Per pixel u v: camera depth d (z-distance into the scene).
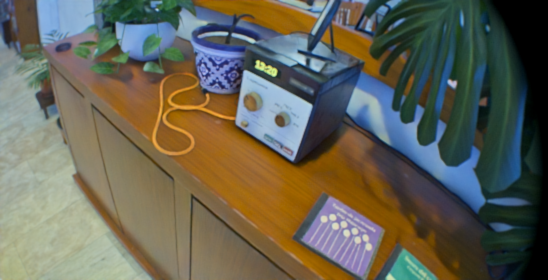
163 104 0.685
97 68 0.711
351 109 0.756
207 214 0.593
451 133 0.300
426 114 0.337
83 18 1.653
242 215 0.481
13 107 2.074
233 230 0.559
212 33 0.744
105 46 0.678
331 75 0.450
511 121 0.195
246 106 0.560
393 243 0.464
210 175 0.536
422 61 0.314
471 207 0.550
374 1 0.404
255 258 0.546
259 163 0.574
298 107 0.494
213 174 0.539
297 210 0.500
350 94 0.609
